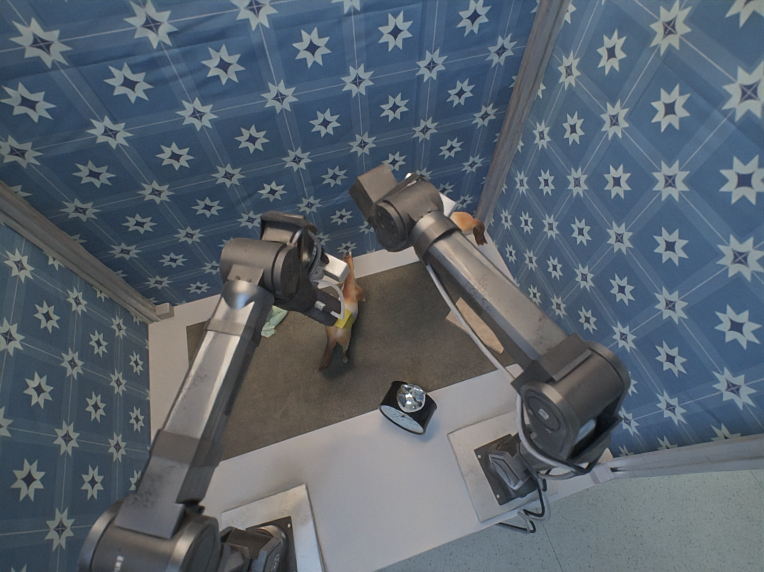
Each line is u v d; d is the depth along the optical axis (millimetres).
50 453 517
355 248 928
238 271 406
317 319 576
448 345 843
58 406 553
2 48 409
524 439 403
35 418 509
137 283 792
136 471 686
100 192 589
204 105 526
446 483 716
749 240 396
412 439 753
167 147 561
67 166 539
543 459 406
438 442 750
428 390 797
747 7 345
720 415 485
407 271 935
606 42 495
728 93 378
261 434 760
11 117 467
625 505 1345
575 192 629
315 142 634
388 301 897
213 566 342
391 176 529
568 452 376
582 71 545
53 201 578
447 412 777
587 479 716
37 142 500
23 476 469
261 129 583
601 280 628
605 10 483
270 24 468
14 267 546
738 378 449
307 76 536
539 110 659
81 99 473
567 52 562
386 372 816
